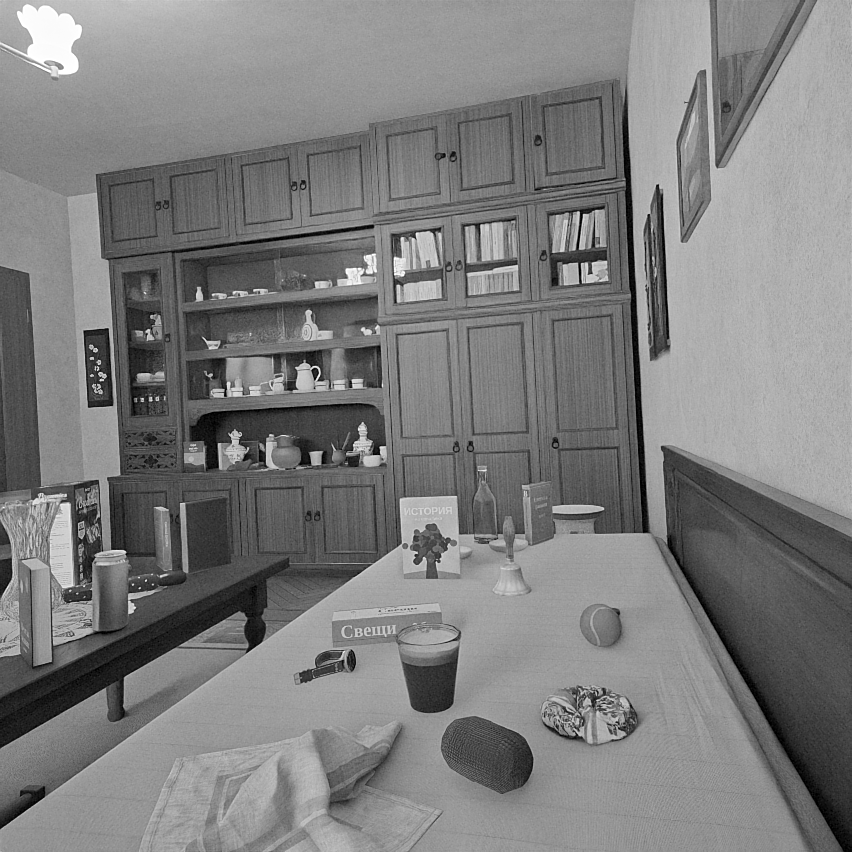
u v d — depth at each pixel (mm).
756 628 895
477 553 1743
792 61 788
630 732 742
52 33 2177
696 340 1543
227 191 3815
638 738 728
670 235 1910
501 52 3022
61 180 4269
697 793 623
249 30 2768
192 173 3868
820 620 632
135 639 1330
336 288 3726
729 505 1009
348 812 619
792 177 800
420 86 3280
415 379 3468
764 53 852
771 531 785
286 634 1151
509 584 1327
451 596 1337
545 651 1003
